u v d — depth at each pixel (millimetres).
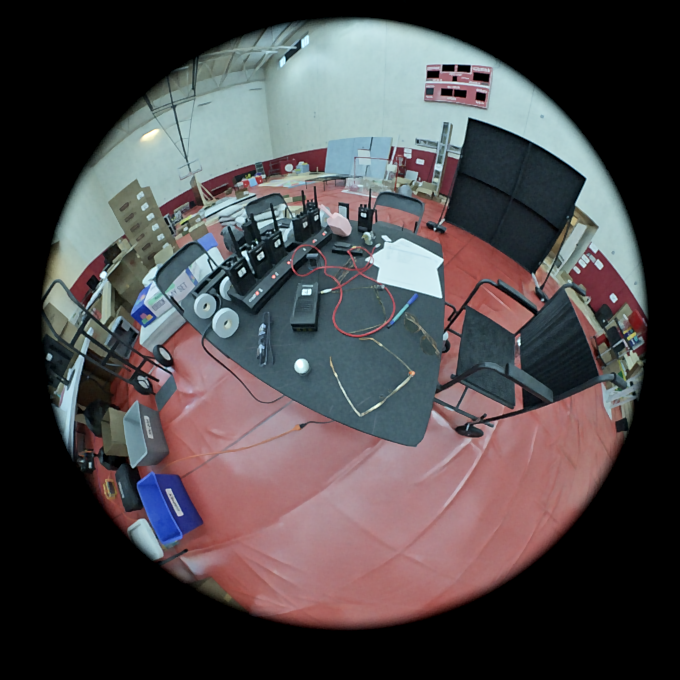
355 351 374
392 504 562
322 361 360
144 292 928
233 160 8718
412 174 5387
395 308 445
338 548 378
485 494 465
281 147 9336
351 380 336
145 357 685
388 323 417
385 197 1246
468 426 664
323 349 377
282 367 350
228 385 973
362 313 434
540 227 1373
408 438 262
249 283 414
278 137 8522
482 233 2475
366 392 321
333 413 297
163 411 750
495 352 589
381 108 3440
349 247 585
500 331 640
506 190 1493
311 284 430
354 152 6123
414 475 662
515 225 1797
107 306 803
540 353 372
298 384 329
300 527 464
